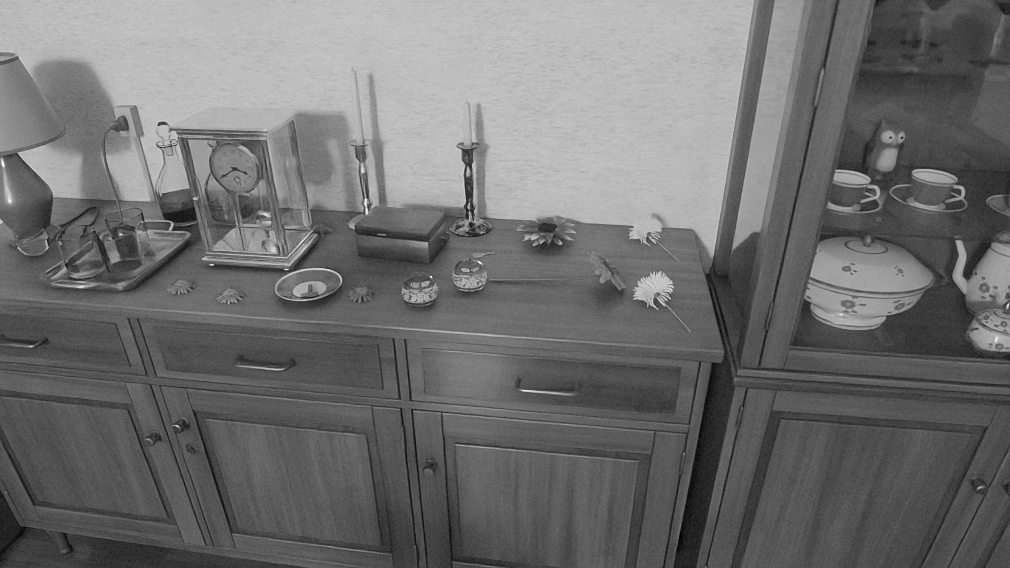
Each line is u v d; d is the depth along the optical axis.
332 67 1.526
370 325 1.221
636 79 1.445
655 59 1.419
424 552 1.539
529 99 1.499
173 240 1.534
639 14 1.380
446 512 1.459
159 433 1.468
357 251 1.459
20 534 1.893
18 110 1.365
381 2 1.440
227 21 1.506
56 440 1.538
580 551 1.464
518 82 1.484
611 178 1.563
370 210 1.497
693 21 1.371
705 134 1.482
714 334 1.185
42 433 1.533
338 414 1.361
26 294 1.325
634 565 1.470
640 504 1.376
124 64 1.591
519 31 1.430
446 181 1.626
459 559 1.543
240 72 1.562
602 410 1.259
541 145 1.548
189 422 1.437
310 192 1.692
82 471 1.580
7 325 1.371
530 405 1.278
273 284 1.355
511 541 1.479
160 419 1.446
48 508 1.675
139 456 1.520
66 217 1.670
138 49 1.568
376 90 1.538
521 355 1.223
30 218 1.493
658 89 1.449
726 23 1.364
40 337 1.373
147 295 1.319
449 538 1.501
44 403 1.480
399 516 1.488
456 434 1.341
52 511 1.678
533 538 1.465
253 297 1.309
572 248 1.492
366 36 1.480
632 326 1.210
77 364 1.400
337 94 1.556
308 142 1.626
